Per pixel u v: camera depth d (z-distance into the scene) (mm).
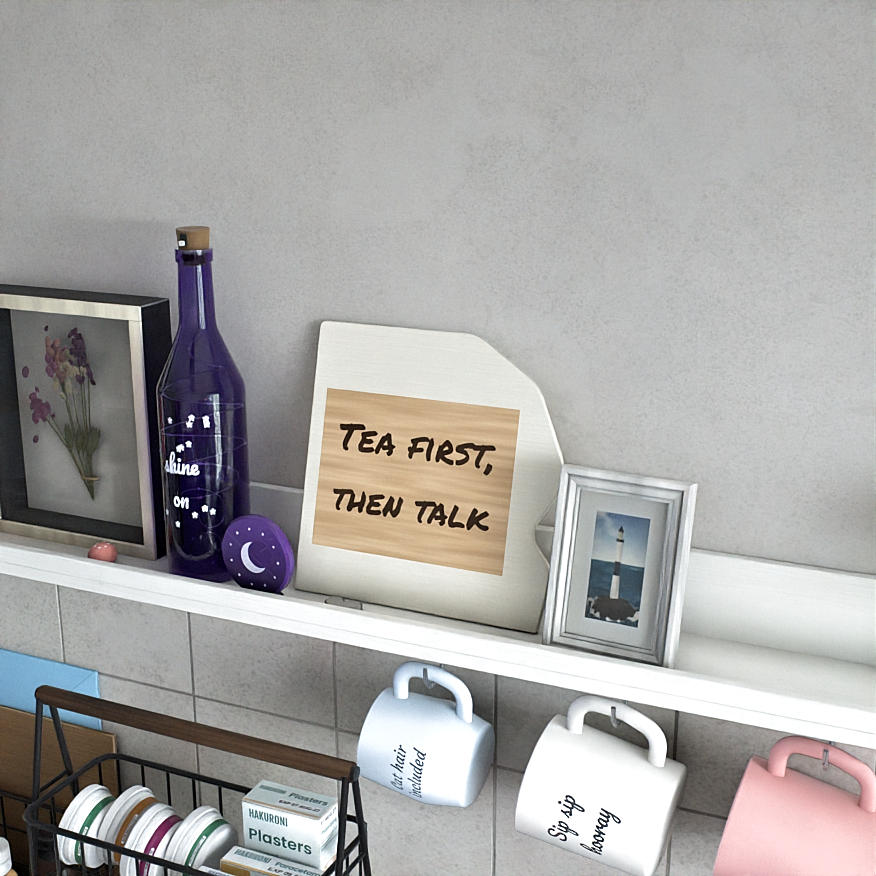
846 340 927
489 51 982
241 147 1093
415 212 1042
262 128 1080
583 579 980
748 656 985
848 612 966
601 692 951
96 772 1330
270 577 1074
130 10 1104
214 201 1117
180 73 1099
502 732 1125
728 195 935
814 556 977
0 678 1362
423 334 1059
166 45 1098
